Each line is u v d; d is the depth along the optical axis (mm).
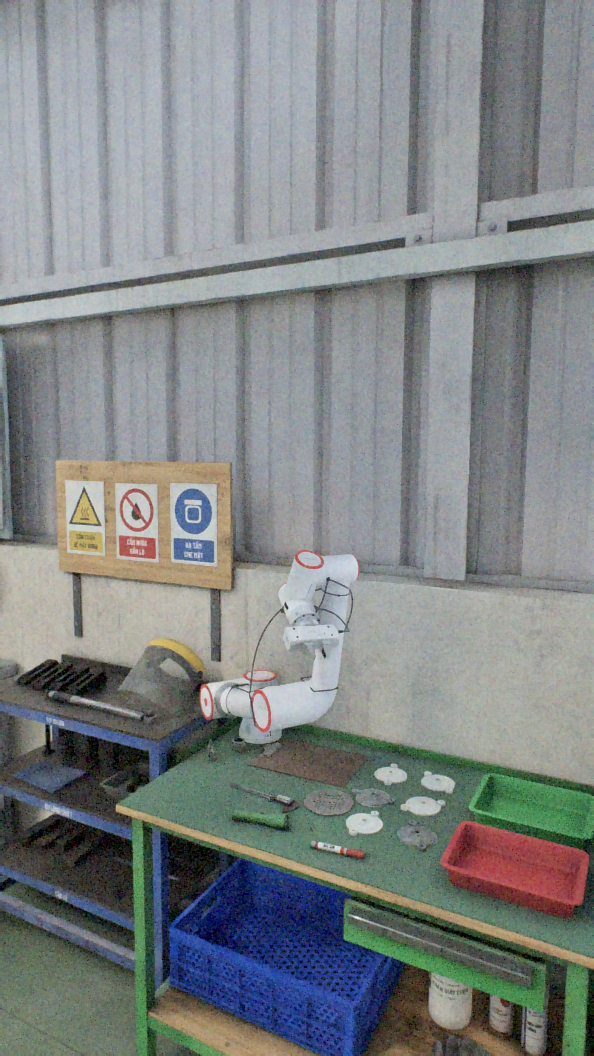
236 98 2438
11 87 2938
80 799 2347
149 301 2429
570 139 1942
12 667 2986
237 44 2420
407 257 1975
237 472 2581
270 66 2359
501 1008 1838
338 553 2406
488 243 1866
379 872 1557
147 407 2751
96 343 2845
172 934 1984
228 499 2380
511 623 1981
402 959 1503
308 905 2233
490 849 1643
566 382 2002
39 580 2904
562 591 2023
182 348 2641
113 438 2888
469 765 2073
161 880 2144
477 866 1577
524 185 2034
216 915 2208
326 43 2284
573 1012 1352
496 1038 1839
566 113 1937
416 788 1951
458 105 1921
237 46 2421
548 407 2032
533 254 1814
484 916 1410
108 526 2658
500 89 2013
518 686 1988
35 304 2696
